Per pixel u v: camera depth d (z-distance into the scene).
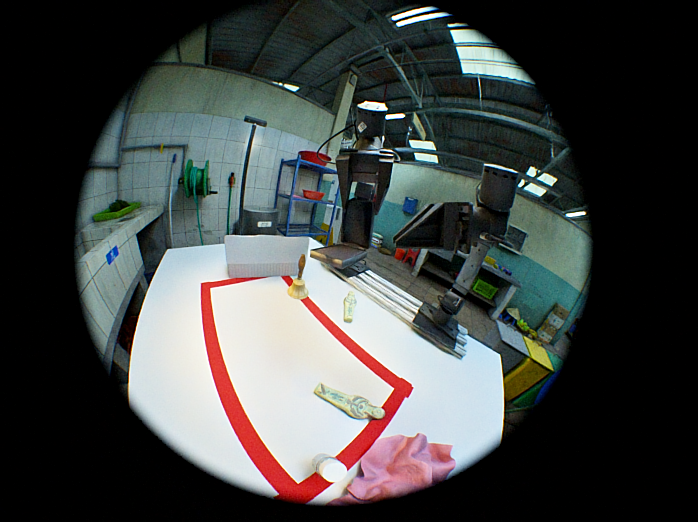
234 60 1.191
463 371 0.244
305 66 2.039
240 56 1.136
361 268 0.717
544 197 2.105
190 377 0.136
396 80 2.337
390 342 0.372
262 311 0.389
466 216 0.145
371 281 0.656
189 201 1.003
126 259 0.289
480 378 0.201
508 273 1.408
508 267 1.551
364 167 0.256
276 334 0.331
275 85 0.963
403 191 3.144
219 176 1.129
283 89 1.047
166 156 0.651
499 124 1.841
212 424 0.079
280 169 1.525
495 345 0.529
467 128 3.057
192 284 0.369
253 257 0.490
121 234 0.253
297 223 2.054
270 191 1.596
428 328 0.394
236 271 0.479
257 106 1.010
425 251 2.351
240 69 1.583
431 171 2.564
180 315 0.250
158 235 0.797
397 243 0.207
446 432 0.094
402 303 0.528
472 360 0.275
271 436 0.104
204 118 0.736
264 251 0.504
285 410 0.160
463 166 5.190
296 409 0.168
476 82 1.087
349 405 0.181
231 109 0.864
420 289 2.095
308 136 1.574
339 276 0.692
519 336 0.457
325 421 0.154
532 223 1.106
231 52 0.902
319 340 0.347
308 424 0.143
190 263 0.459
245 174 0.608
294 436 0.115
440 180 2.459
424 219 0.177
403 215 3.230
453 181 2.254
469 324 1.336
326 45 1.263
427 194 2.732
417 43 0.817
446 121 3.426
